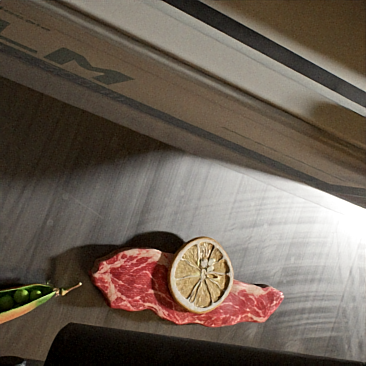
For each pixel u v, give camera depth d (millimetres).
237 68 277
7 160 335
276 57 293
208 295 386
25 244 344
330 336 453
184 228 389
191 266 380
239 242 409
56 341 96
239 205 406
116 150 363
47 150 345
